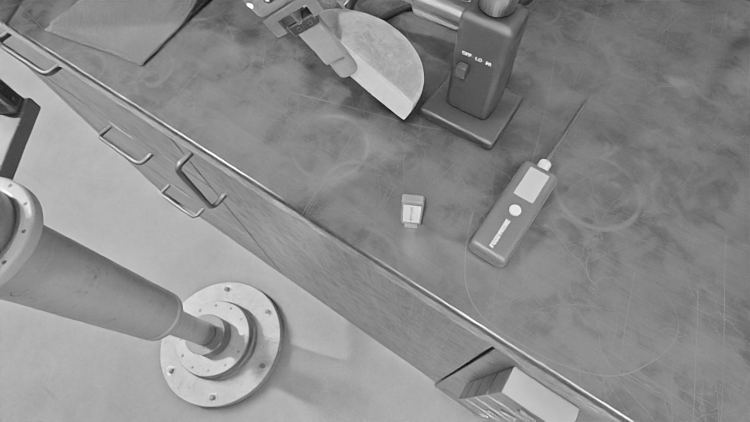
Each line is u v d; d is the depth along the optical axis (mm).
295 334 1350
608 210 404
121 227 1538
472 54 373
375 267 401
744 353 343
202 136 456
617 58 493
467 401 765
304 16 336
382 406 1250
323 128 457
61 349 1346
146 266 1467
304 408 1253
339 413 1244
